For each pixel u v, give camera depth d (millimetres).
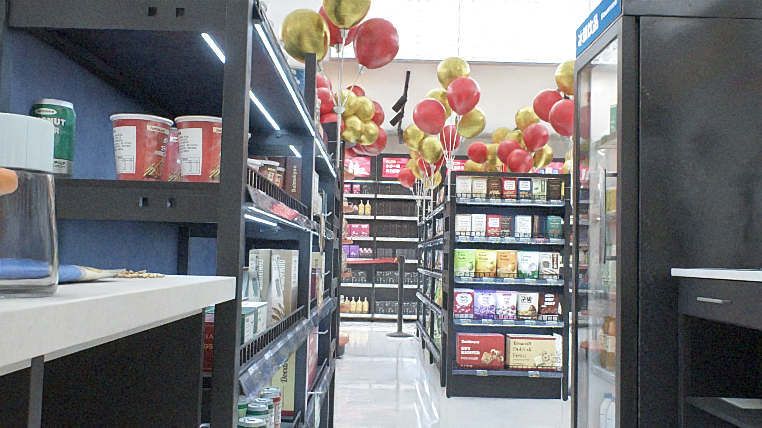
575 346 2912
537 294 4556
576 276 2925
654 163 2405
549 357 4505
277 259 1712
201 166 1041
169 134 1139
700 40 2431
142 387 908
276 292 1631
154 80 1462
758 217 2394
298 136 1980
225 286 869
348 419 3811
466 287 4908
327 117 5740
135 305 546
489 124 9102
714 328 2371
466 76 4550
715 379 2361
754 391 2359
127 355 910
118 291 533
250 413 1503
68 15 982
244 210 980
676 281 2381
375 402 4275
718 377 2362
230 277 906
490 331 4890
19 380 462
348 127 5860
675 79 2423
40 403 476
